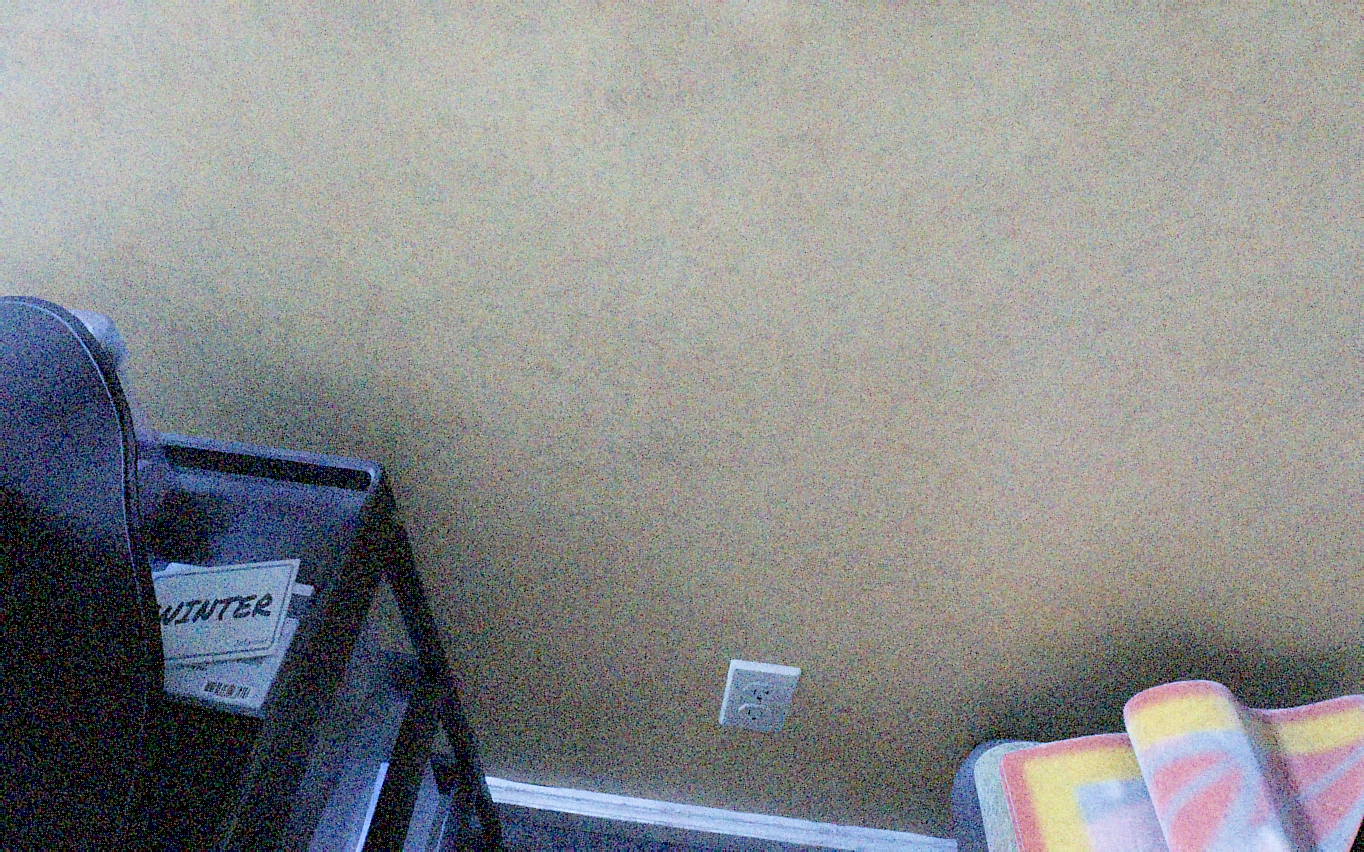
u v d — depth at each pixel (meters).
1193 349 0.367
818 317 0.378
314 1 0.299
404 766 0.511
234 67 0.321
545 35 0.300
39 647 0.256
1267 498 0.431
